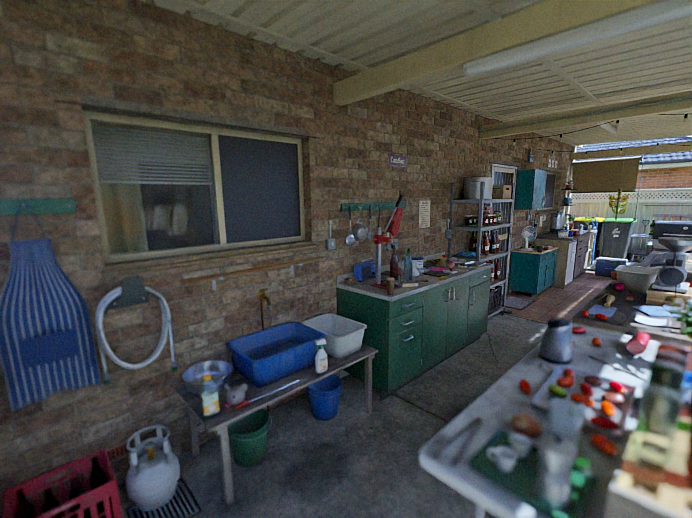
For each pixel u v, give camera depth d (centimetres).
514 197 546.5
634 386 150.8
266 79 228.5
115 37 170.3
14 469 164.5
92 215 172.9
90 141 175.6
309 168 262.8
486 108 400.2
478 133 439.1
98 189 180.5
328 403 248.3
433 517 175.0
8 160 149.8
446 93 344.0
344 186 289.6
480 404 144.0
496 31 175.4
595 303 275.6
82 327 172.7
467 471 108.9
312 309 282.4
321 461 213.5
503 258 551.5
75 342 169.0
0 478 161.7
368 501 184.8
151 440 194.3
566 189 706.8
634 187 663.6
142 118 190.1
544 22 159.8
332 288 295.8
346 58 251.7
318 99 259.8
